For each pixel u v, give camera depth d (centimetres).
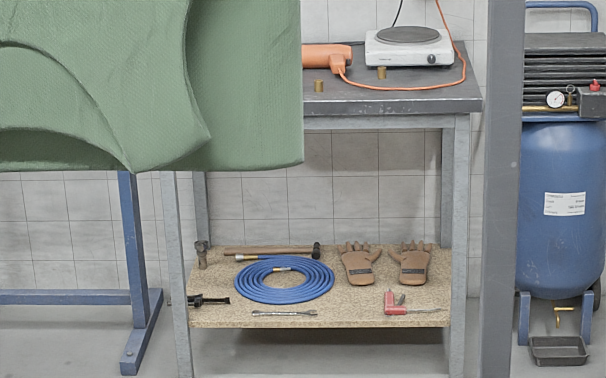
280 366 330.6
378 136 347.8
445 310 314.5
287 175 354.6
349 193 355.8
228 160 96.7
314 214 359.2
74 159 98.4
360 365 329.5
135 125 91.6
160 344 345.3
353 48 329.5
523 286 331.5
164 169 97.8
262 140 95.9
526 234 322.7
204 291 331.1
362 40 336.3
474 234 358.9
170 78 90.0
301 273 340.3
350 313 315.0
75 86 91.9
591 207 316.6
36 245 369.3
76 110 92.9
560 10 329.2
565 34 319.9
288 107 95.4
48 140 97.8
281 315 315.4
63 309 369.2
